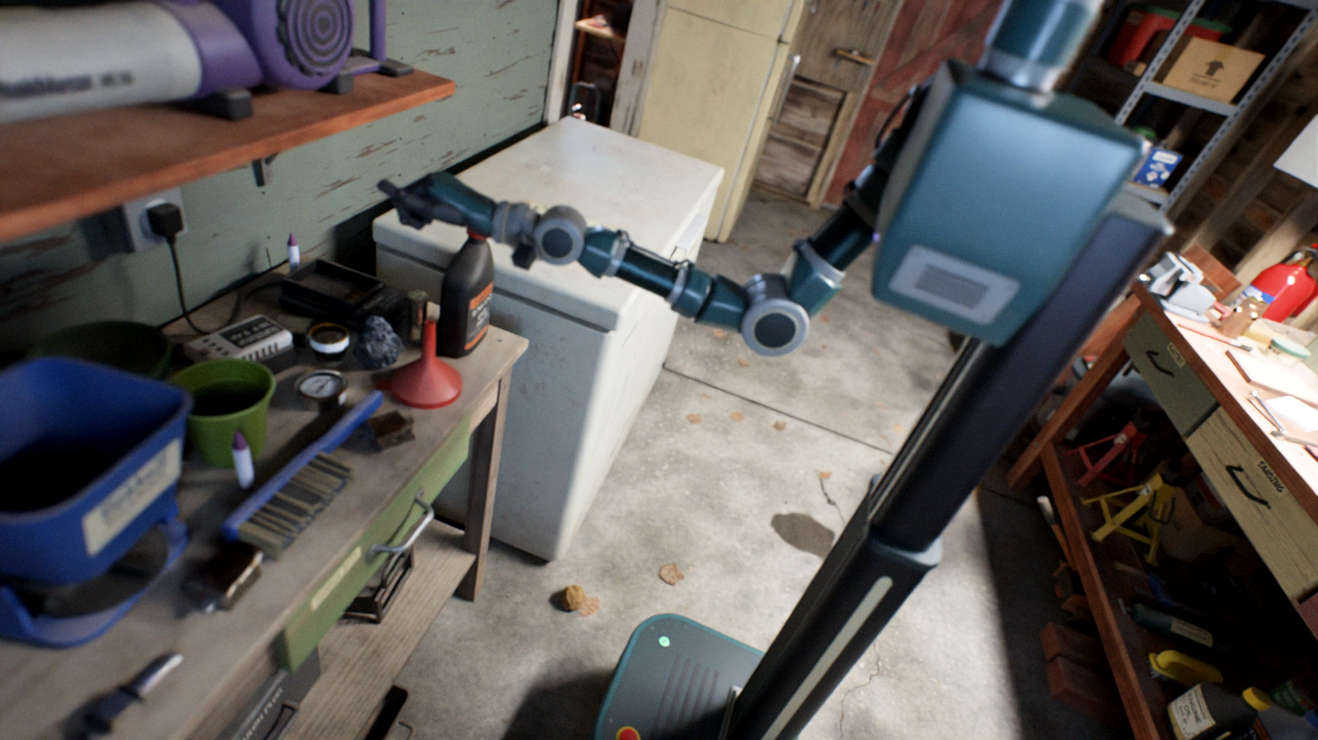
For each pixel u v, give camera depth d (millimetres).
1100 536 1973
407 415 994
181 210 940
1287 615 1888
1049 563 2249
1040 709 1775
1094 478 2238
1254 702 1339
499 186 1587
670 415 2402
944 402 767
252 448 842
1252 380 1610
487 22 1656
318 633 820
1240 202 2776
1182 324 1822
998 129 531
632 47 3130
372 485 876
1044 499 1958
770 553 1991
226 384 855
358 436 916
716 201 3523
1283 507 1359
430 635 1539
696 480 2166
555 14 2016
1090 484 2204
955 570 2116
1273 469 1374
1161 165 3130
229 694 711
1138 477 2310
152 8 642
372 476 888
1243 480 1474
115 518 595
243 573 708
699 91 3254
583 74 4620
